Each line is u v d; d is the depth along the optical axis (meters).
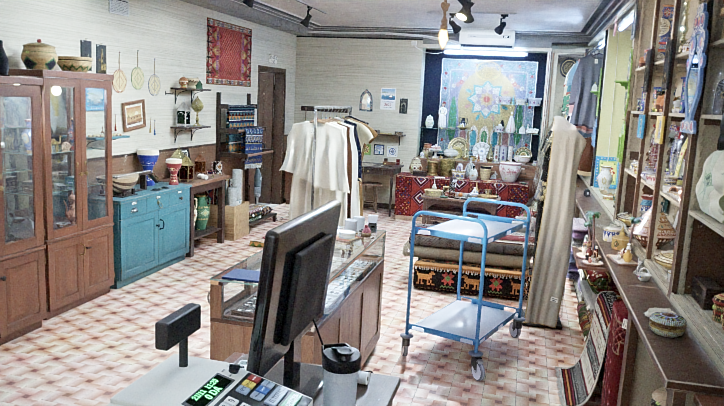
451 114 10.344
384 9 8.144
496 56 10.065
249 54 8.814
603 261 4.105
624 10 5.757
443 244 6.127
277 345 1.717
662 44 4.691
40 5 5.001
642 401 3.229
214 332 3.189
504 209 9.248
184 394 1.398
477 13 7.952
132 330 4.733
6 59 4.292
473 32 9.544
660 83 5.050
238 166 8.803
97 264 5.321
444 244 6.125
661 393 2.977
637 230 4.168
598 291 4.521
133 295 5.532
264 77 10.186
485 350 4.689
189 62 7.297
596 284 4.492
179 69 7.102
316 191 5.905
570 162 4.933
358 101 10.418
